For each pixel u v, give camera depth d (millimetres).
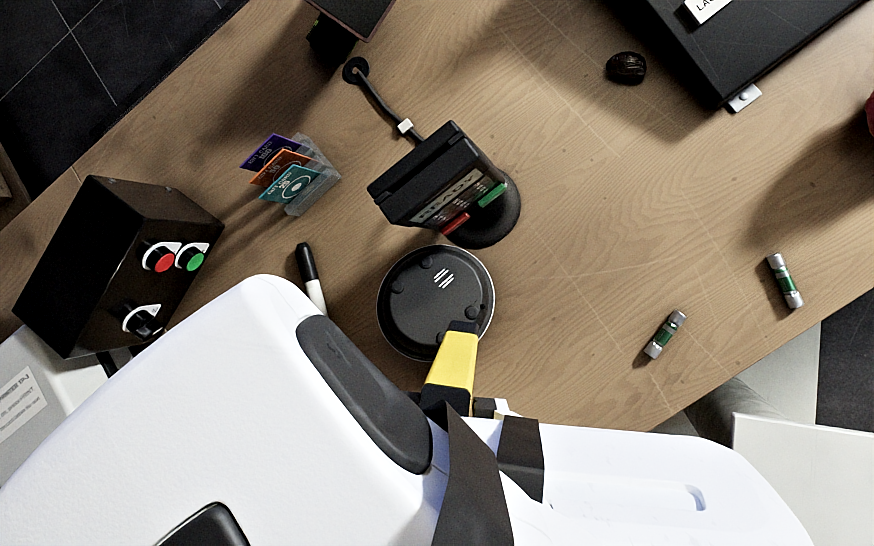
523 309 616
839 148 549
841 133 549
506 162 631
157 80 1904
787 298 543
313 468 80
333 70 693
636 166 595
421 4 669
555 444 187
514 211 619
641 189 593
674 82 591
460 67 652
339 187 681
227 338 87
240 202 714
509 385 614
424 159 411
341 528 78
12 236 806
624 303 590
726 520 149
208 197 727
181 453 85
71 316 598
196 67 744
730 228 569
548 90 624
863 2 552
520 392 611
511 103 634
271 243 699
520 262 620
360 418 84
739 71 537
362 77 675
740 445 534
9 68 2083
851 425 1337
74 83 2000
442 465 93
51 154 2006
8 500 91
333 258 677
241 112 722
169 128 749
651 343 571
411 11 672
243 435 83
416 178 411
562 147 616
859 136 545
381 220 664
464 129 646
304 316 100
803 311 548
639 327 584
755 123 569
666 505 159
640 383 581
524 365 612
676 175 585
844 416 1342
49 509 88
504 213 620
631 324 587
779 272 544
